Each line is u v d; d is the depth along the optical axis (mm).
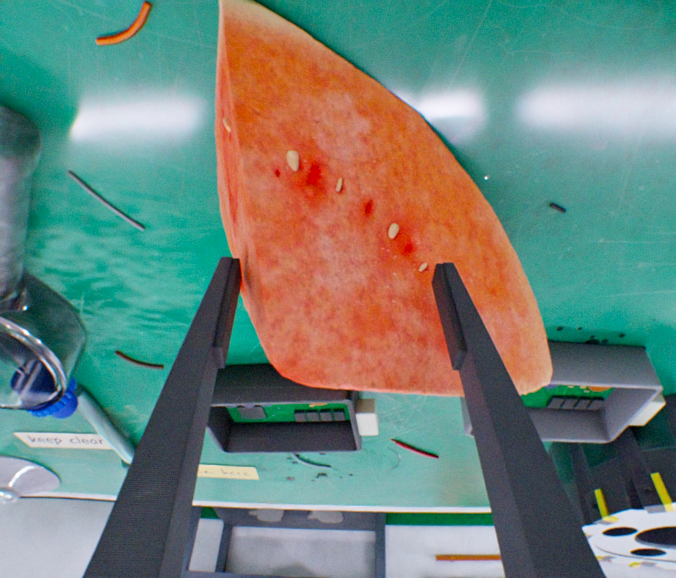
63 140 172
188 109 163
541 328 168
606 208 185
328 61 143
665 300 220
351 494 402
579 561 74
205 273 219
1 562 1853
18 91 159
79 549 1855
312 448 290
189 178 183
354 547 2323
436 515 2401
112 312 242
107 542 72
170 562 75
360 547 2322
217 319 112
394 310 135
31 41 148
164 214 196
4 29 146
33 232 205
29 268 222
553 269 209
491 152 170
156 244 208
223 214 187
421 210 149
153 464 83
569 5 134
